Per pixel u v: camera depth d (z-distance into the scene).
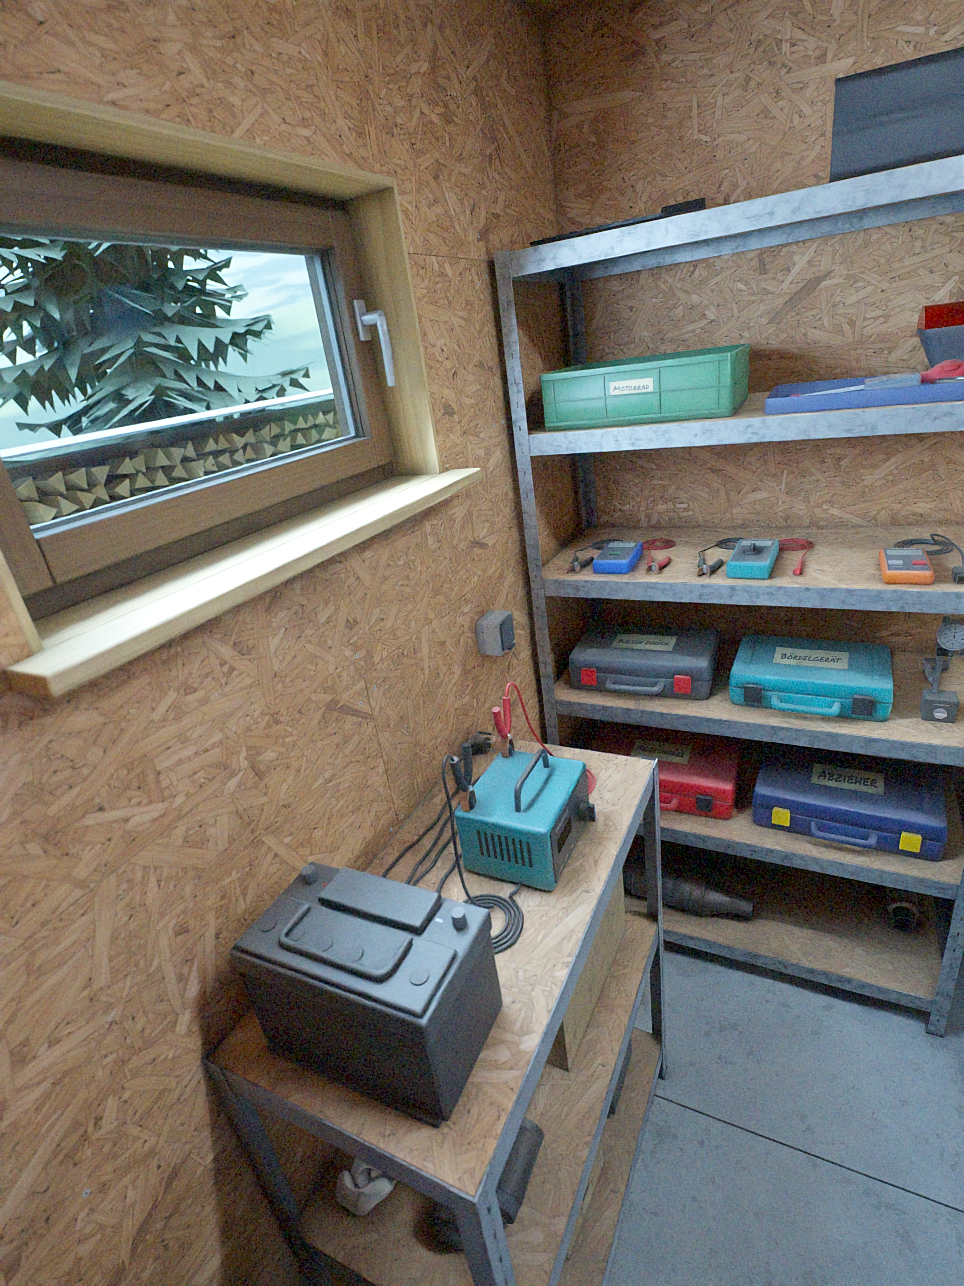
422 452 1.244
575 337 1.756
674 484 1.806
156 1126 0.785
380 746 1.142
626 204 1.577
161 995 0.779
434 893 0.804
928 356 1.356
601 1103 1.121
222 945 0.857
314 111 0.893
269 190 0.964
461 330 1.281
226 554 0.886
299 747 0.960
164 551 0.855
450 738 1.362
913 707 1.486
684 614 1.953
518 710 1.666
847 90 1.031
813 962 1.753
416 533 1.193
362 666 1.079
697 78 1.419
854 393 1.182
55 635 0.667
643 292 1.641
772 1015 1.759
